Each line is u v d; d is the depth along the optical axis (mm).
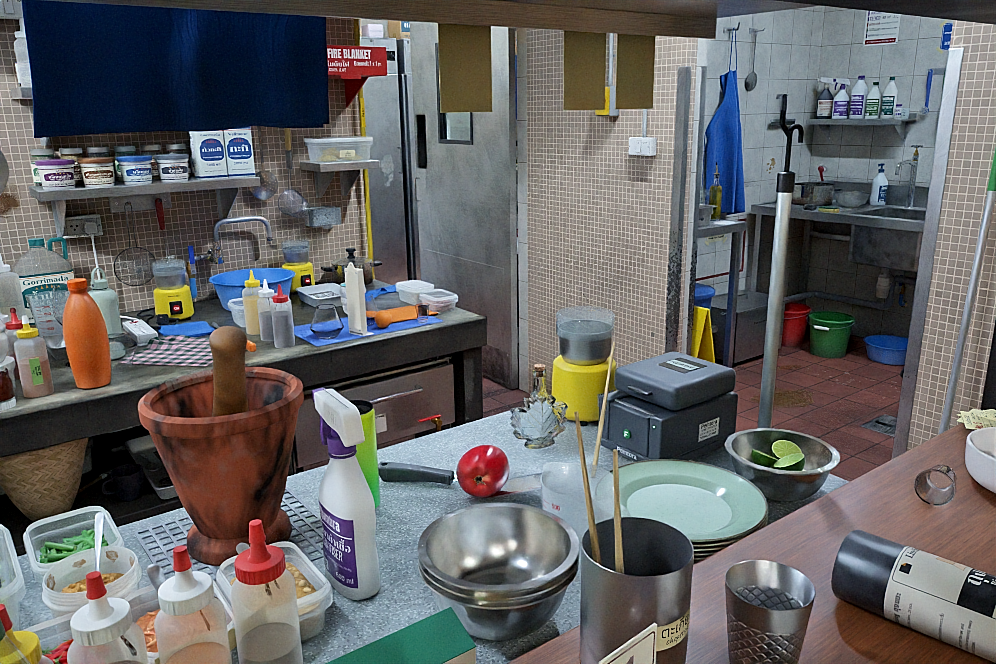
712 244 4661
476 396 2705
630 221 3304
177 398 1030
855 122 4620
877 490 1045
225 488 949
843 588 784
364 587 912
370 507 895
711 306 4474
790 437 1213
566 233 3648
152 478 2338
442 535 914
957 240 2268
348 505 884
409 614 892
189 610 677
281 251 3063
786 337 4807
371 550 911
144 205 2713
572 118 3476
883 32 4560
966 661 724
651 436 1209
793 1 921
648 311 3313
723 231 3962
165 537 1060
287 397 965
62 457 2032
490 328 4217
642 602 655
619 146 3277
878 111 4585
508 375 4158
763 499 1041
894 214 4552
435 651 728
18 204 2502
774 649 682
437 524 906
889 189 4659
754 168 4744
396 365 2444
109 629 641
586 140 3430
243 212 2941
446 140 4228
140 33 716
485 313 4230
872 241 4278
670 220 3126
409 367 2577
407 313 2652
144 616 848
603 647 683
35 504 2054
